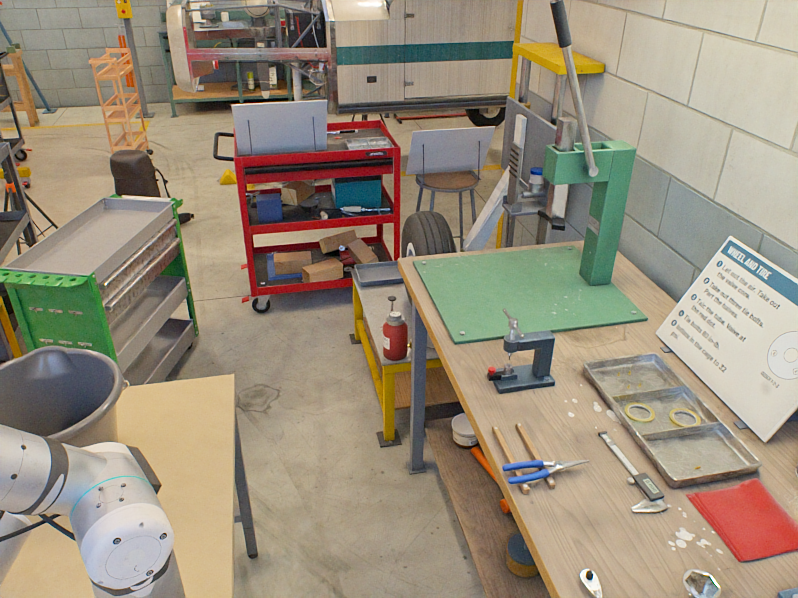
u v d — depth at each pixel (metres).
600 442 1.432
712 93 1.745
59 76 7.129
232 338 3.373
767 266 1.549
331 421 2.828
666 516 1.257
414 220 2.634
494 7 4.439
